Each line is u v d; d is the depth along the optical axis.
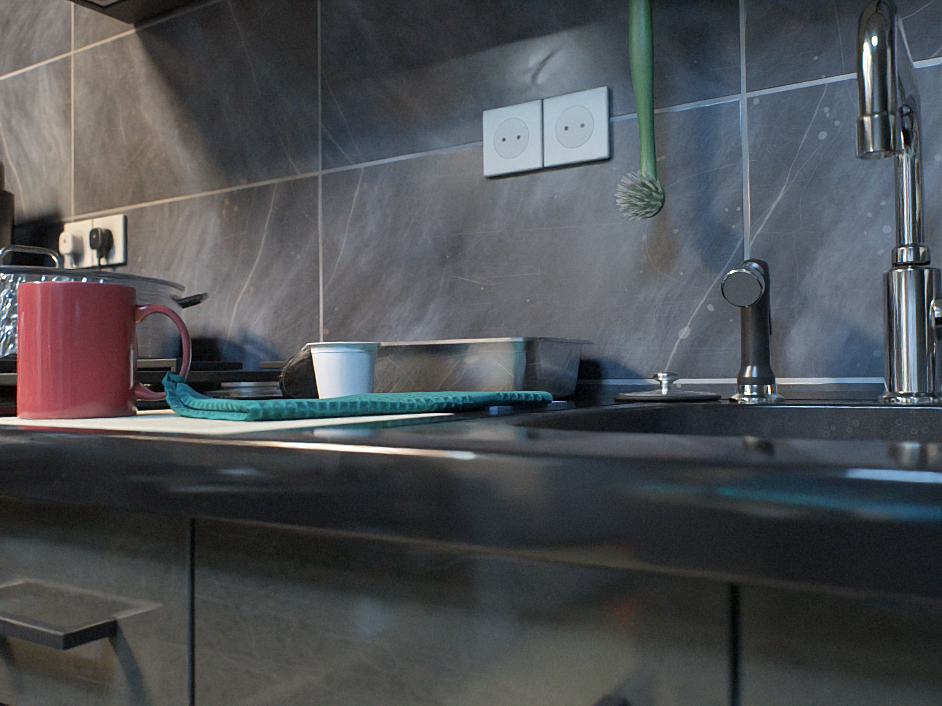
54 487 0.468
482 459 0.320
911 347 0.710
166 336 1.111
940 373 0.710
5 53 1.653
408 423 0.496
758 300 0.758
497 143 1.041
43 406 0.583
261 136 1.274
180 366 0.807
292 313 1.235
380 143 1.152
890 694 0.277
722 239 0.902
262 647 0.429
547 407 0.700
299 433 0.422
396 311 1.133
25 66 1.615
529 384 0.846
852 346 0.832
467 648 0.364
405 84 1.130
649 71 0.872
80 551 0.512
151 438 0.425
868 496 0.249
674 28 0.933
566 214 1.000
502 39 1.051
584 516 0.297
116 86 1.464
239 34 1.302
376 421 0.522
